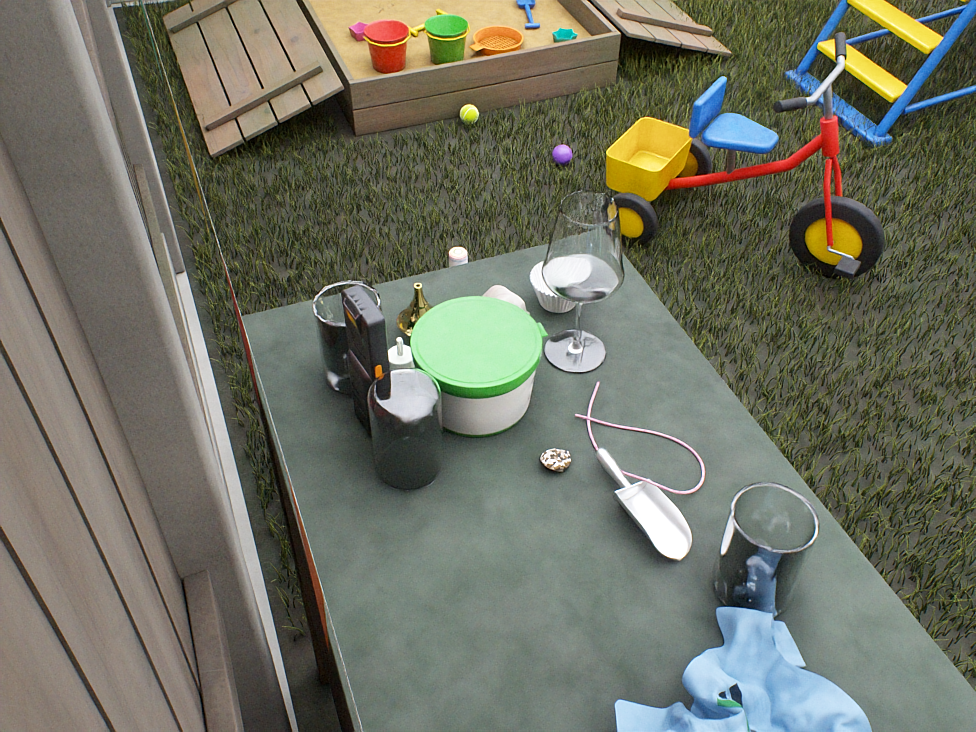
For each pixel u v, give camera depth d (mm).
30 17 516
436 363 1082
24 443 385
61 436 461
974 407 2364
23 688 301
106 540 510
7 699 283
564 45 3363
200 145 3189
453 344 1105
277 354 1232
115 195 597
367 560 1010
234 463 2254
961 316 2651
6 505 330
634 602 978
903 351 2535
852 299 2699
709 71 3569
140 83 3510
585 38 3393
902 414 2390
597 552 1020
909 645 953
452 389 1063
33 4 513
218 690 786
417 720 889
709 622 964
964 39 3704
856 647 949
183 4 3948
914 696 916
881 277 2769
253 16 3589
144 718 499
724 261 2810
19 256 481
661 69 3557
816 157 3165
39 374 450
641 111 3387
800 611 975
